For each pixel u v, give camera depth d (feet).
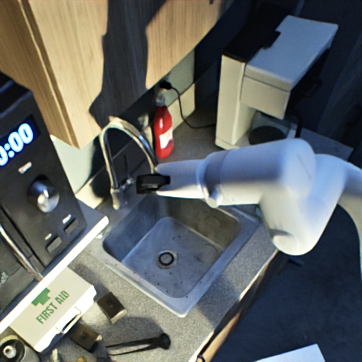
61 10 1.511
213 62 4.233
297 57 3.091
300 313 6.386
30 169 1.525
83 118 1.900
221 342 5.427
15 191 1.529
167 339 3.295
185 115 4.367
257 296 5.733
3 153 1.371
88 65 1.730
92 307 3.508
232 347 6.270
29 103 1.339
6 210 1.553
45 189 1.567
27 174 1.528
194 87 4.171
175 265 4.241
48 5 1.468
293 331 6.269
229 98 3.516
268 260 3.536
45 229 1.816
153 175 1.913
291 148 1.306
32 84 1.801
